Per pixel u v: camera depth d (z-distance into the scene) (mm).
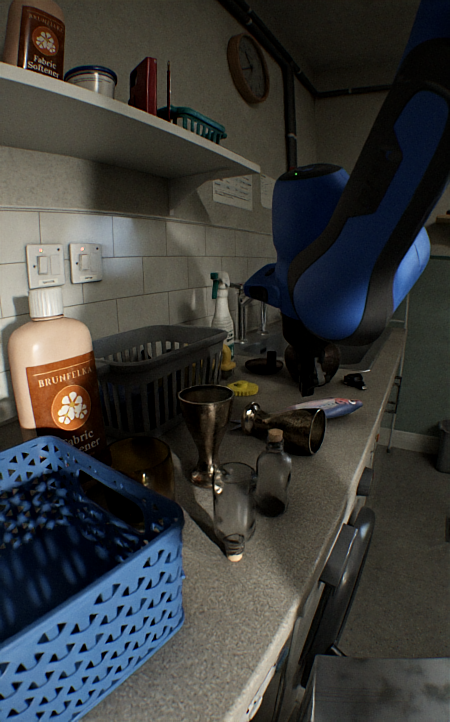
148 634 236
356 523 672
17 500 316
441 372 1995
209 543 348
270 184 1508
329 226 253
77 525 348
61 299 382
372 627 1018
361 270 249
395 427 2235
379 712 246
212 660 220
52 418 377
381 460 1406
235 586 292
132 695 189
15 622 231
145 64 560
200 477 450
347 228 241
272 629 245
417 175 190
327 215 338
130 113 499
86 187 720
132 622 197
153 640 224
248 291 477
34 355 352
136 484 261
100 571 298
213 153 727
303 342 468
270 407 697
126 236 839
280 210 356
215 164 817
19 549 315
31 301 363
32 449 329
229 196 1230
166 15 787
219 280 913
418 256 303
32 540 330
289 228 359
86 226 731
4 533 304
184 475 474
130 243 854
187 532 365
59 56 444
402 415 2191
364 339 290
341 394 753
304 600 295
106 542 315
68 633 154
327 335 299
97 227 758
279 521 378
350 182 224
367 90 1721
